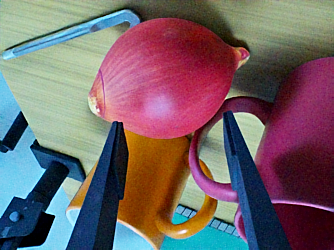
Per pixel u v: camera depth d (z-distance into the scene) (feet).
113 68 0.709
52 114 1.341
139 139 1.076
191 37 0.703
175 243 1.740
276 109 0.762
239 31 0.790
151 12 0.837
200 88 0.697
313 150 0.625
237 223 0.704
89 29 0.909
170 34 0.697
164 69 0.673
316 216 0.823
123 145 0.605
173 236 0.978
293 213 0.825
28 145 2.542
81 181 1.639
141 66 0.680
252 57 0.829
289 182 0.605
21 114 2.136
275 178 0.626
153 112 0.698
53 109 1.312
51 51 1.072
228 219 1.455
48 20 0.979
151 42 0.689
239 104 0.863
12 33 1.075
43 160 1.618
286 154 0.646
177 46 0.685
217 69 0.715
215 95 0.726
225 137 0.594
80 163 1.563
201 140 0.821
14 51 1.094
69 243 0.422
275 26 0.751
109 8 0.873
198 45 0.700
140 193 0.992
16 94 1.328
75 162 1.523
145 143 1.068
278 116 0.735
